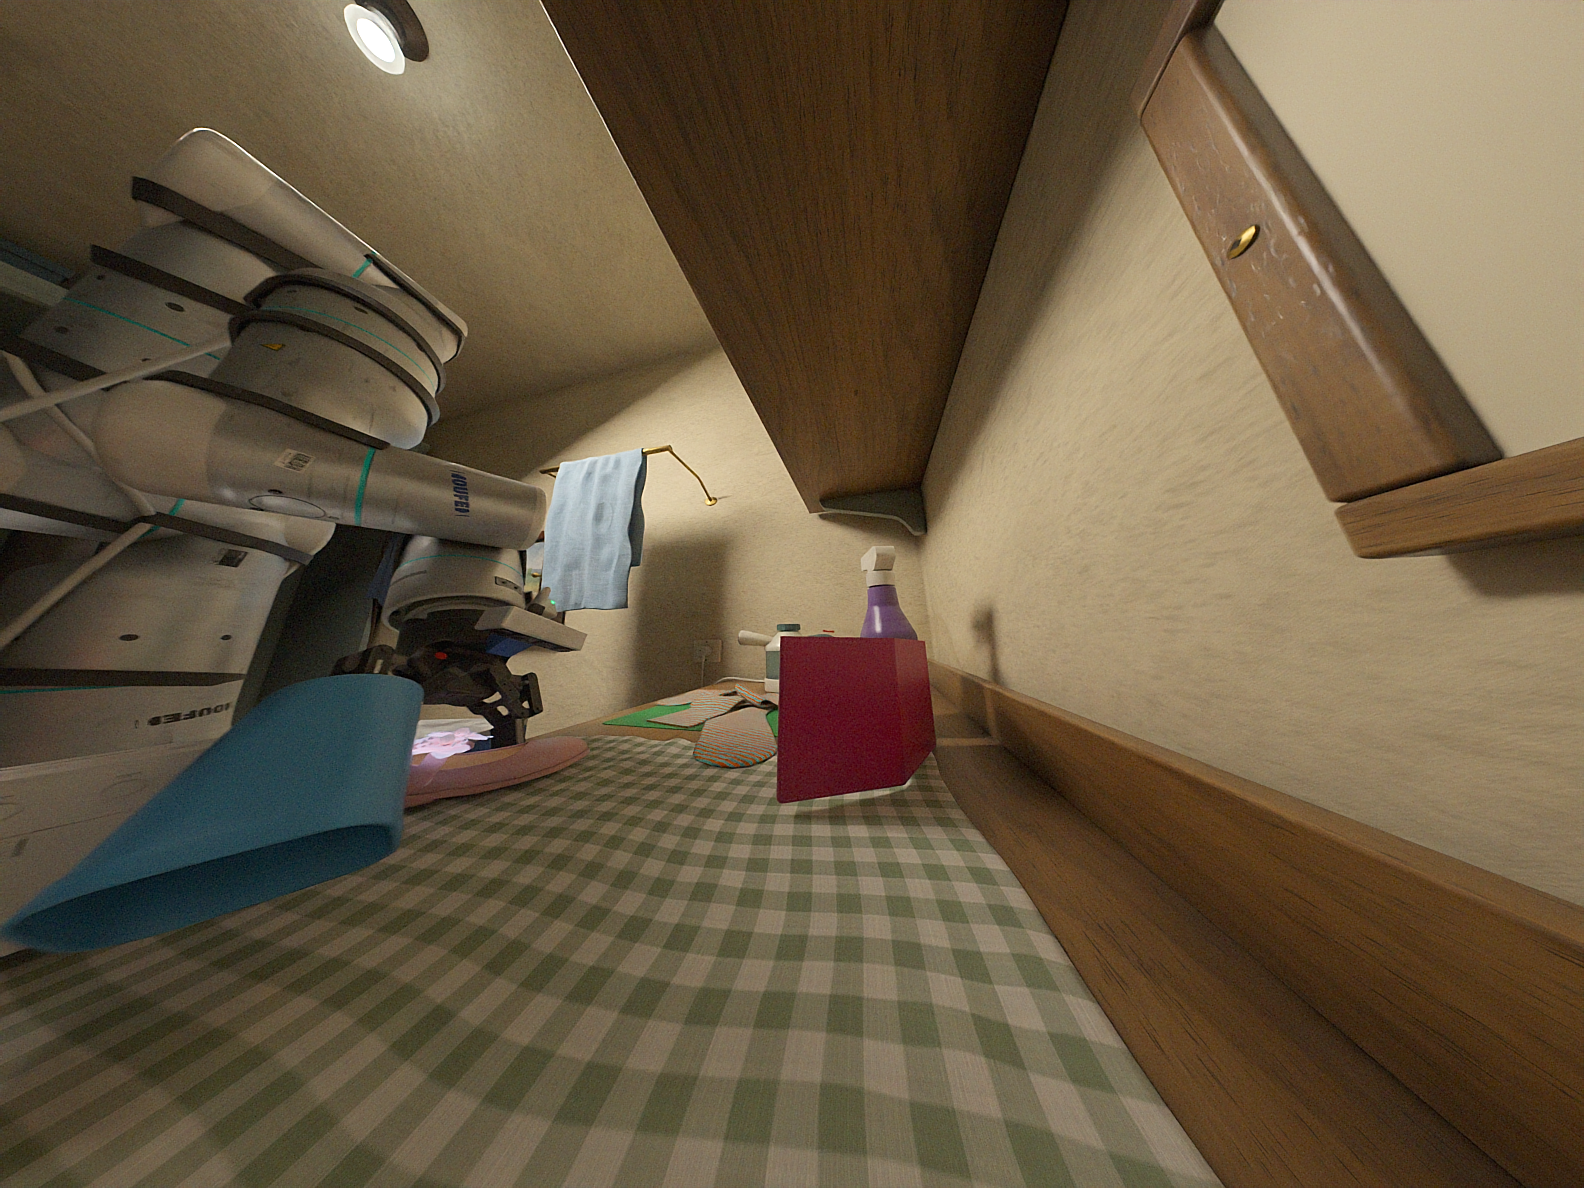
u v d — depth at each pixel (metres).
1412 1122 0.066
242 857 0.123
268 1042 0.082
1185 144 0.109
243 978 0.099
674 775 0.241
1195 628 0.139
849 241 0.275
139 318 0.273
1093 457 0.189
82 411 0.267
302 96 0.614
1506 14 0.060
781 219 0.260
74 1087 0.075
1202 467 0.130
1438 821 0.082
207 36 0.552
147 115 0.632
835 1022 0.084
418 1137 0.066
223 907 0.113
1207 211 0.105
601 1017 0.086
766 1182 0.060
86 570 0.277
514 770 0.220
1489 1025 0.059
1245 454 0.115
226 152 0.268
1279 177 0.088
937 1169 0.060
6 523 0.264
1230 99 0.097
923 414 0.492
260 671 1.298
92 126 0.644
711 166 0.230
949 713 0.419
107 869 0.085
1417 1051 0.068
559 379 1.285
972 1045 0.077
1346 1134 0.064
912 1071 0.074
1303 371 0.086
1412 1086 0.069
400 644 0.254
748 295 0.317
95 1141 0.066
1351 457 0.079
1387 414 0.073
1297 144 0.088
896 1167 0.060
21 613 0.264
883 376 0.419
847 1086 0.071
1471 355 0.067
